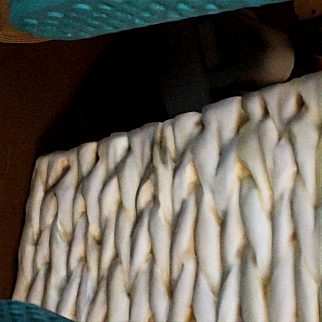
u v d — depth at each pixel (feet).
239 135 0.712
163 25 1.369
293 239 0.620
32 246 0.874
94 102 1.181
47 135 1.048
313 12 2.375
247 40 1.315
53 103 1.077
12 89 0.995
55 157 0.930
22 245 0.879
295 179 0.633
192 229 0.697
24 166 0.986
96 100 1.187
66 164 0.926
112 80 1.246
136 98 1.309
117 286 0.730
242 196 0.667
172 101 1.369
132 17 0.319
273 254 0.615
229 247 0.649
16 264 0.927
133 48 1.338
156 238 0.722
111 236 0.781
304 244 0.590
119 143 0.846
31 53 1.051
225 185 0.681
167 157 0.759
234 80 1.343
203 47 1.313
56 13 0.325
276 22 2.203
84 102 1.154
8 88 0.988
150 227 0.734
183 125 0.774
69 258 0.813
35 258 0.853
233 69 1.341
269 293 0.596
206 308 0.639
